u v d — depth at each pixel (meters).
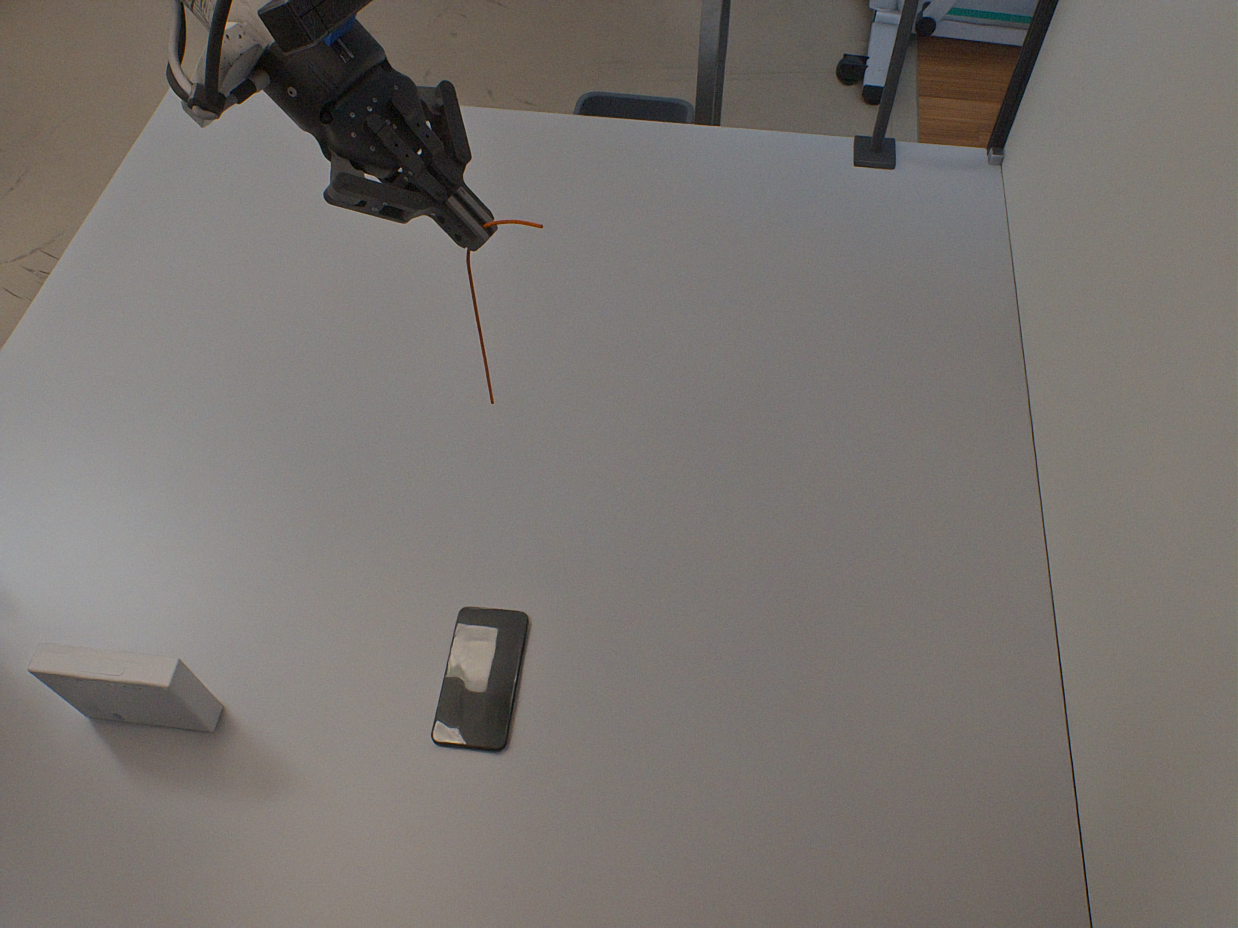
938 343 1.279
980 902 0.901
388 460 1.179
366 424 1.210
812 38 2.881
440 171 0.667
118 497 1.152
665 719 0.999
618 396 1.232
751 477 1.163
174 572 1.096
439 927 0.891
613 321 1.303
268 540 1.118
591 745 0.984
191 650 1.043
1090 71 1.136
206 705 0.971
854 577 1.088
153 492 1.155
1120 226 0.999
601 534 1.121
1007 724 0.994
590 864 0.921
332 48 0.609
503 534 1.121
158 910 0.900
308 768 0.973
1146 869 0.801
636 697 1.012
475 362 1.264
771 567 1.096
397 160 0.646
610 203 1.432
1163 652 0.812
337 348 1.279
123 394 1.238
